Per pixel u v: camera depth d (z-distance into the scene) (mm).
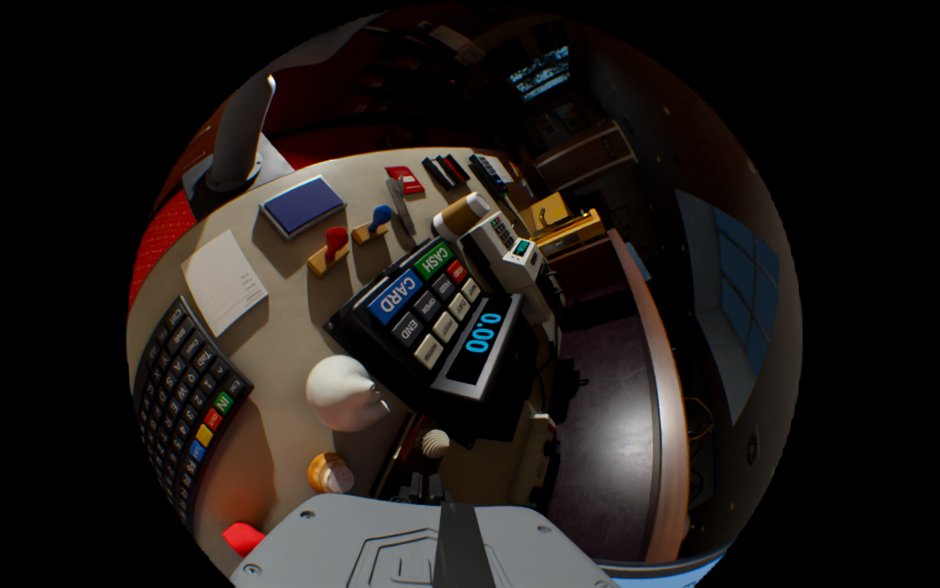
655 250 4775
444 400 258
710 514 1265
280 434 156
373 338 219
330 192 227
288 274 191
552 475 416
